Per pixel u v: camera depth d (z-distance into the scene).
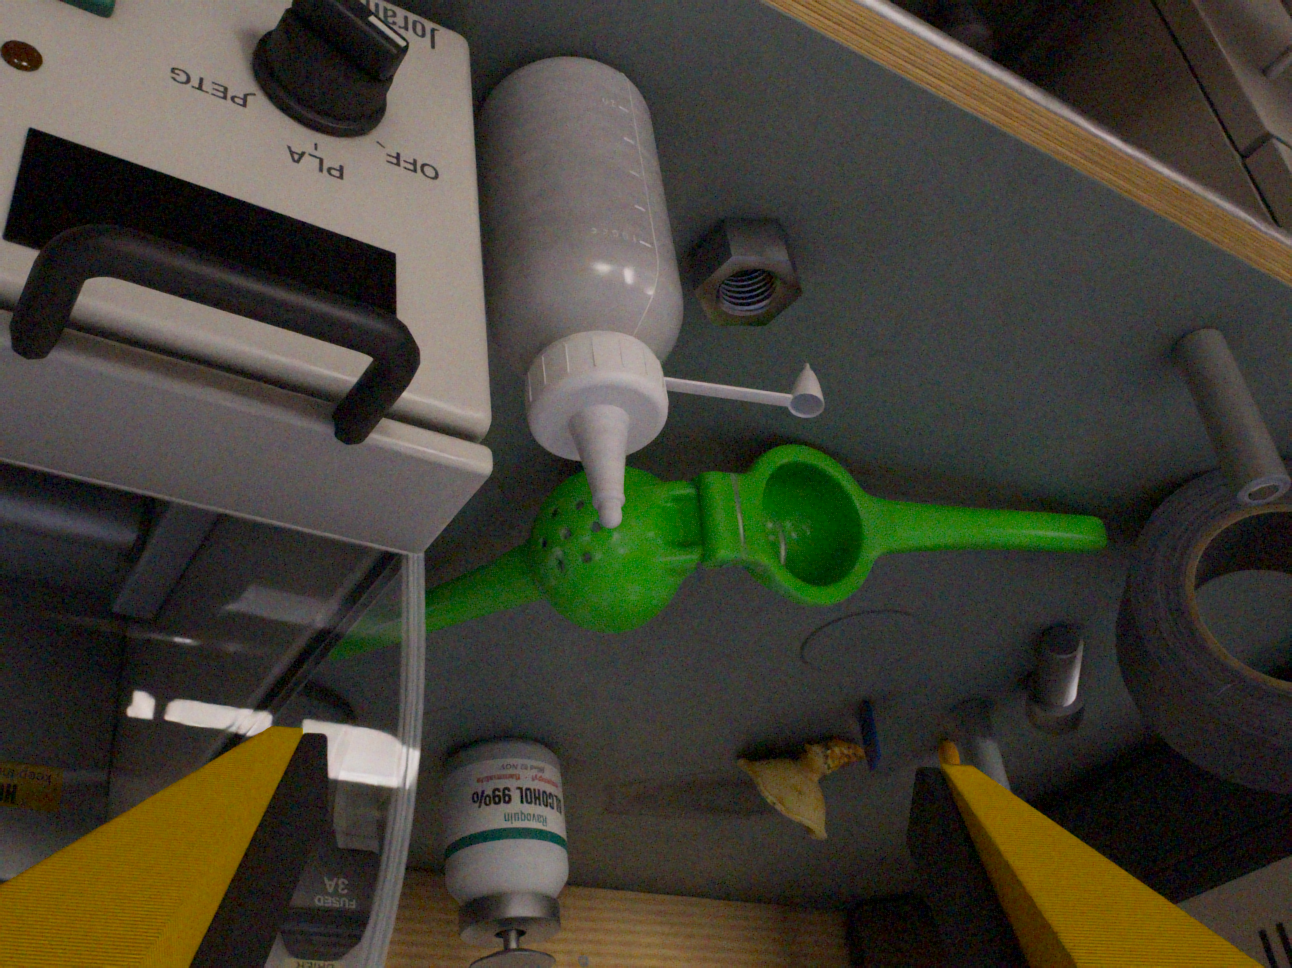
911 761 0.772
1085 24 0.769
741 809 0.803
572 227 0.306
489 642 0.598
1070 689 0.662
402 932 0.794
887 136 0.383
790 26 0.348
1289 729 0.485
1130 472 0.545
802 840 0.861
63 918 0.072
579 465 0.496
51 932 0.070
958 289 0.440
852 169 0.391
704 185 0.390
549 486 0.505
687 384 0.317
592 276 0.301
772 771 0.714
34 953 0.068
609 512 0.287
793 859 0.890
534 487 0.504
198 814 0.087
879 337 0.456
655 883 0.897
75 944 0.069
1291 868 0.690
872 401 0.485
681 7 0.339
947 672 0.680
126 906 0.074
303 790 0.097
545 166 0.319
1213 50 0.687
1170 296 0.456
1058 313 0.456
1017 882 0.086
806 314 0.442
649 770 0.738
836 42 0.354
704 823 0.815
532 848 0.646
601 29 0.342
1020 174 0.401
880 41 0.370
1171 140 0.694
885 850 0.898
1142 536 0.539
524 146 0.326
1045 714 0.671
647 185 0.326
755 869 0.898
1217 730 0.500
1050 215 0.417
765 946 0.940
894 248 0.421
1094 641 0.671
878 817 0.843
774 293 0.410
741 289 0.419
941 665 0.672
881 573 0.588
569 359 0.295
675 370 0.458
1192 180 0.504
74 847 0.081
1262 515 0.537
